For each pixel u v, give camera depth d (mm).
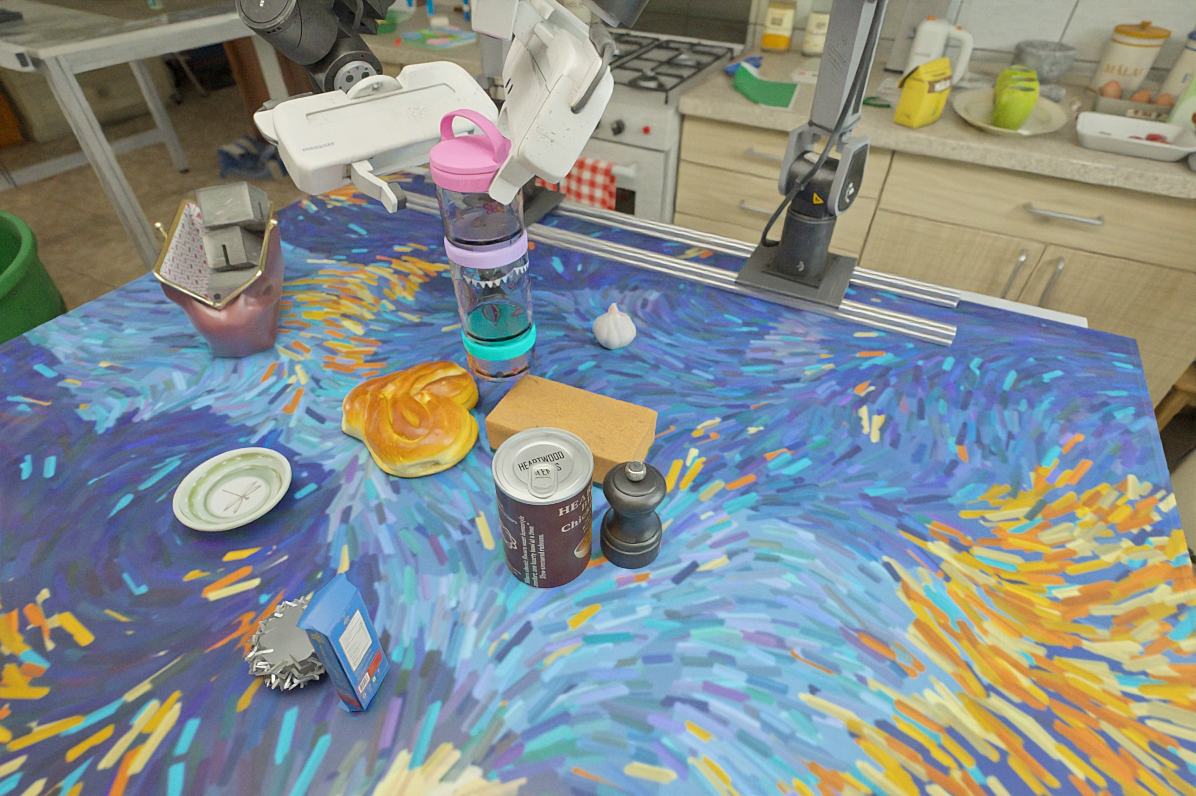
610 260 929
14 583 520
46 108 3456
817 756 428
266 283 711
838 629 497
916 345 782
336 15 592
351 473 613
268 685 445
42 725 438
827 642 489
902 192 1447
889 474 620
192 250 788
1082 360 763
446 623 497
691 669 472
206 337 706
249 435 650
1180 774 424
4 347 756
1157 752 433
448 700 452
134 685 458
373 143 545
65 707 447
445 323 805
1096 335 802
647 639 489
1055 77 1527
